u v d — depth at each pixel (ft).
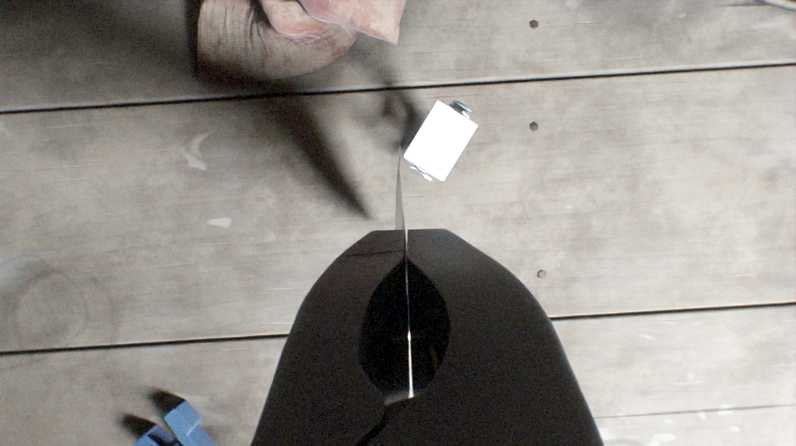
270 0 0.859
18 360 1.016
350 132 0.988
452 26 0.974
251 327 1.015
